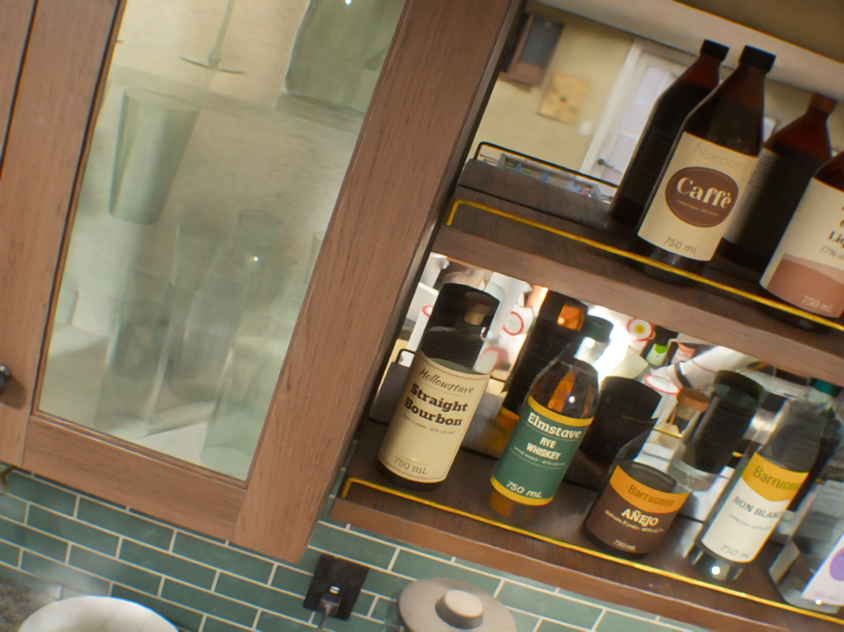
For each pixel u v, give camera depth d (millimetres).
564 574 993
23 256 798
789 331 892
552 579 997
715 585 986
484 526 1023
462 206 956
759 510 1004
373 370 852
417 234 749
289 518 868
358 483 1029
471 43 687
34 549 1336
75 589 1356
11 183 773
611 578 996
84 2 706
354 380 805
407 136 720
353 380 805
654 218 905
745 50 851
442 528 994
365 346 791
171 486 871
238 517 876
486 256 868
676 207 887
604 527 1028
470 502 1063
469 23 681
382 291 771
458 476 1112
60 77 732
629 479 1003
